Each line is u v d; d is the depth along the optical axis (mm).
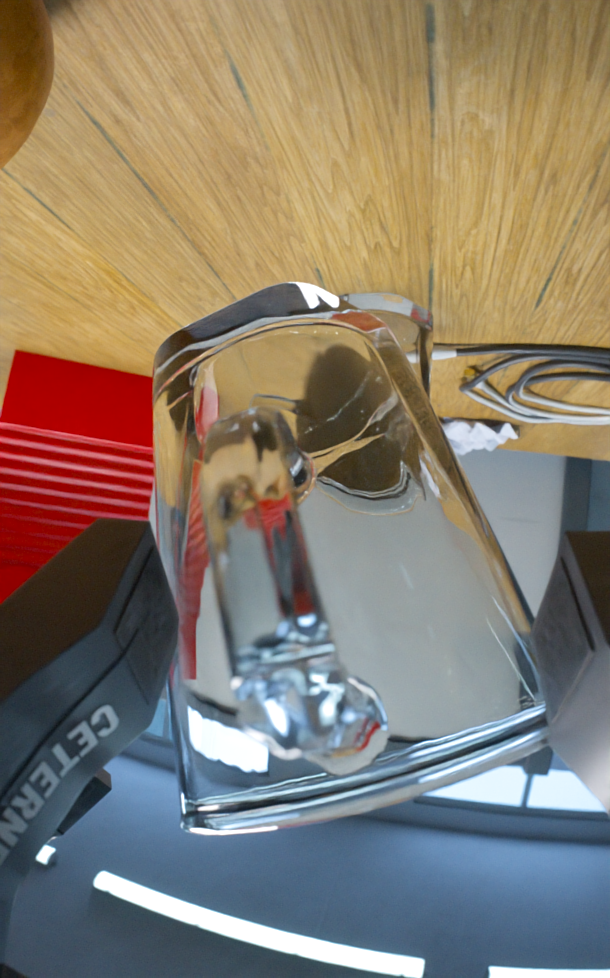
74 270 303
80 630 60
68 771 63
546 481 750
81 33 123
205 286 315
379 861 2637
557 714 66
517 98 135
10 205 226
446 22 112
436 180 186
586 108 131
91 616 62
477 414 543
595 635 57
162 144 181
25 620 62
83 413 524
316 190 205
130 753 3627
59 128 170
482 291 273
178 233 252
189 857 2475
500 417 541
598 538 68
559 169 163
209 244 261
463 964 1754
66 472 526
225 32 124
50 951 1542
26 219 240
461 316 310
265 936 1834
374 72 136
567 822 2868
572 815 2910
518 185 178
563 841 2830
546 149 155
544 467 754
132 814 2811
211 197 217
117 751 71
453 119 151
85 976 1457
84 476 534
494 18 107
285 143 176
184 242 261
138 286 322
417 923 2070
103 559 71
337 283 291
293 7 114
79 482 533
